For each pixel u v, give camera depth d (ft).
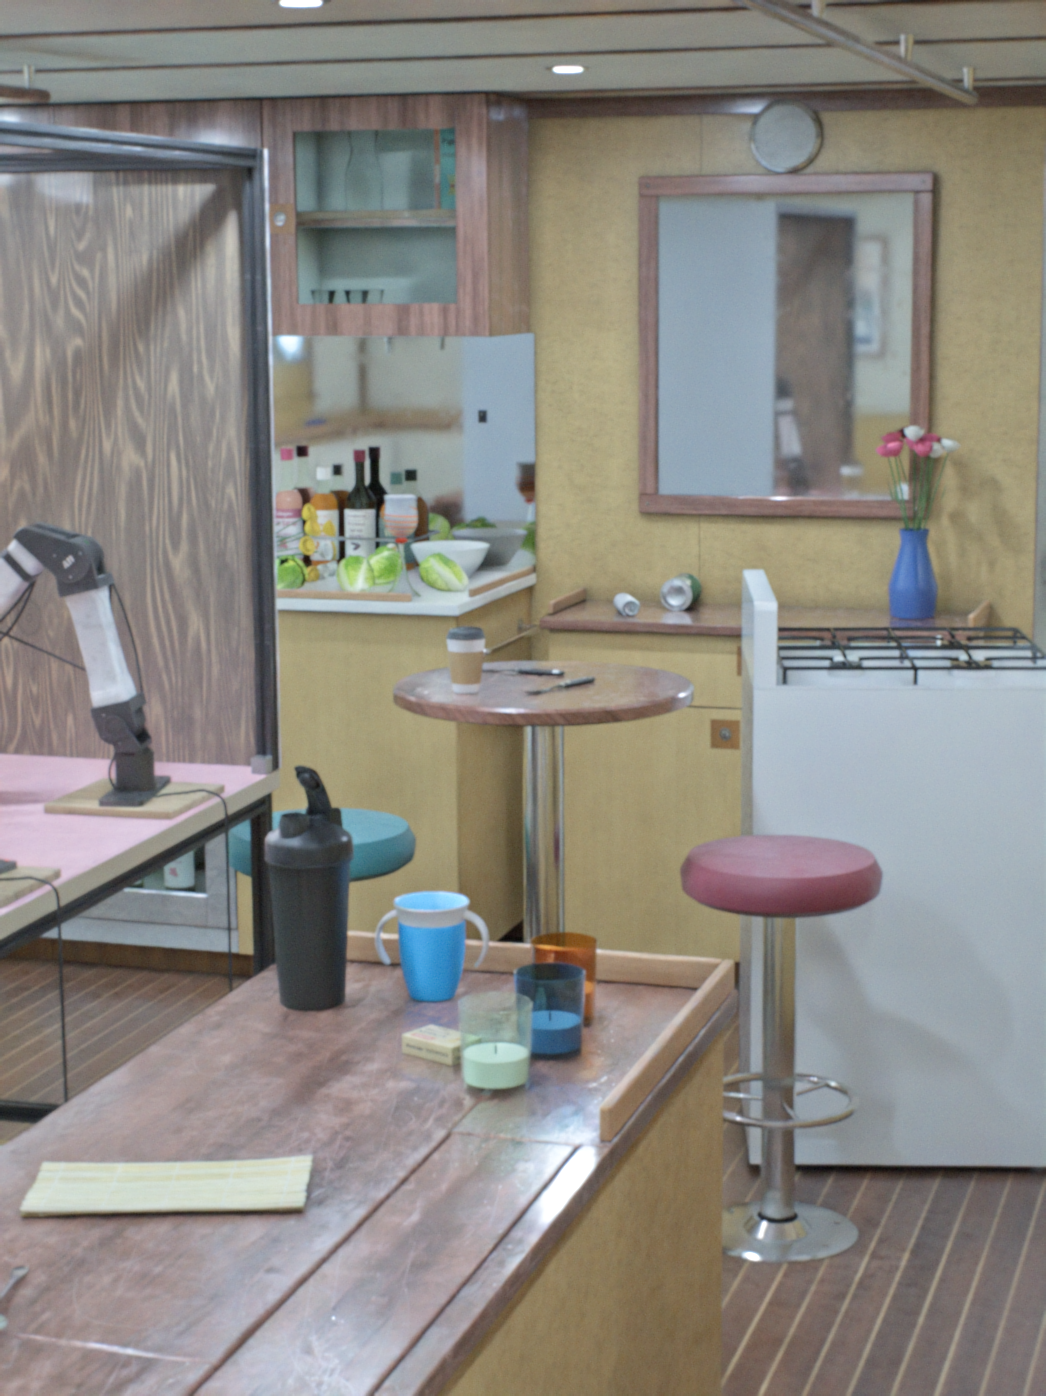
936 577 19.329
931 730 14.912
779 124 19.087
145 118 19.517
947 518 19.231
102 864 11.756
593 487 20.021
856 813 15.015
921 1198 14.948
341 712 18.912
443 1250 6.869
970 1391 12.392
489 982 9.429
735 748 18.900
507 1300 6.695
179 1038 8.772
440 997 9.184
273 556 13.690
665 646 18.934
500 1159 7.564
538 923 14.451
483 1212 7.142
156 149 12.078
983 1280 13.740
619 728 19.147
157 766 13.981
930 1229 14.469
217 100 19.505
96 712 12.853
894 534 19.371
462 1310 6.474
